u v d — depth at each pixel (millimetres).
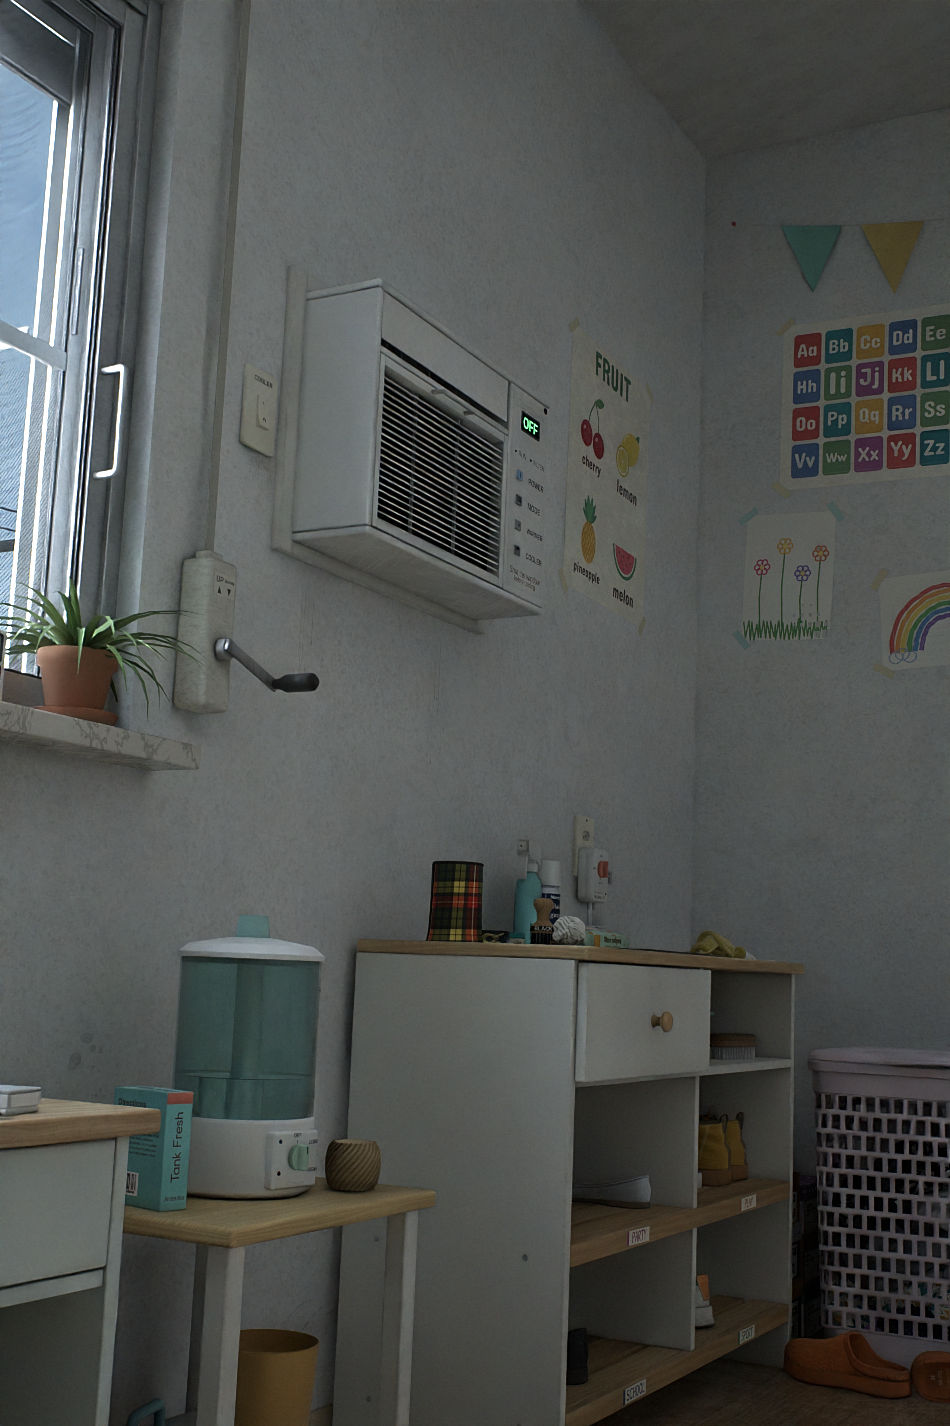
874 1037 3468
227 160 2277
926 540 3586
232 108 2292
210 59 2252
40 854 1900
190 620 2124
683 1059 2569
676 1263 2635
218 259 2249
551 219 3205
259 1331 1952
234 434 2265
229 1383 1601
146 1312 2029
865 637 3617
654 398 3642
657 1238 2491
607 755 3335
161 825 2093
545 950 2295
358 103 2589
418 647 2683
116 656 1826
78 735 1842
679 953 2601
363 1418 2314
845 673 3626
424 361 2457
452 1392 2255
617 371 3461
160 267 2148
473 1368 2246
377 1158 1901
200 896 2157
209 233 2234
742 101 3733
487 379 2634
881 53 3519
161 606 2111
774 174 3906
